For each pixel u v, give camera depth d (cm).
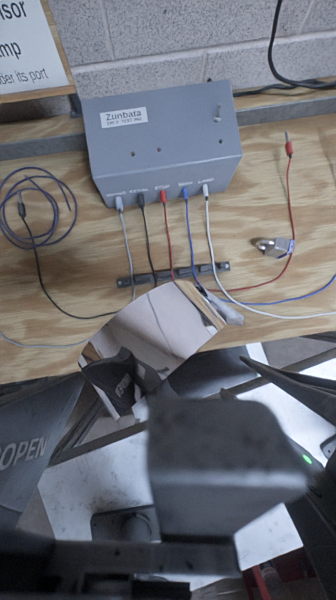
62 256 47.6
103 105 37.4
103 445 44.3
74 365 46.8
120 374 10.7
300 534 8.3
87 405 135.0
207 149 37.4
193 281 47.7
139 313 11.2
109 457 43.6
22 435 8.7
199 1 34.9
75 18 34.6
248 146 48.8
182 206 48.2
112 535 42.1
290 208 48.0
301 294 47.8
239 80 48.3
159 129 37.4
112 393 11.1
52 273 47.4
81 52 39.0
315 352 137.5
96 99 37.5
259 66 46.1
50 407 10.5
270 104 49.1
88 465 43.5
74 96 44.5
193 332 11.2
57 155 48.3
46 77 34.3
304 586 114.7
